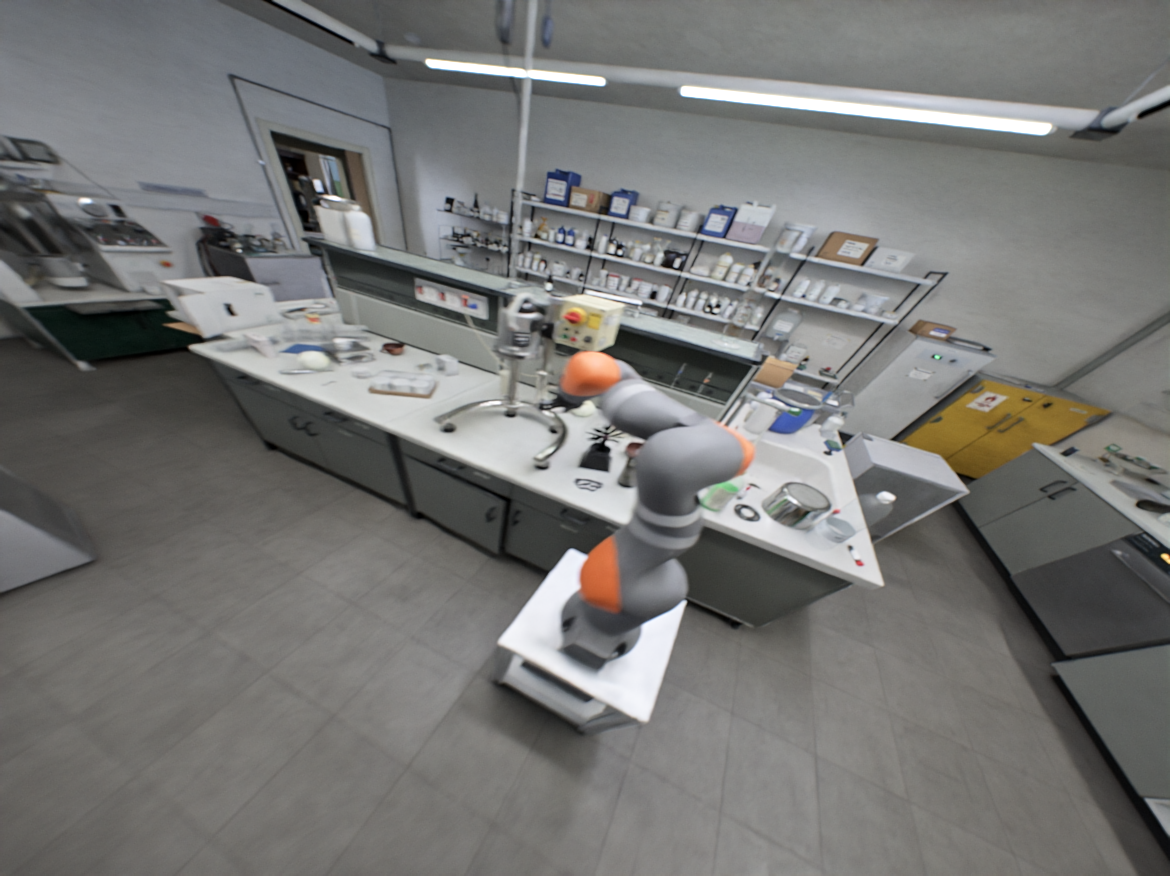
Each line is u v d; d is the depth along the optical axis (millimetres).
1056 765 1437
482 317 1716
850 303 3483
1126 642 1623
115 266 2505
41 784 956
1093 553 1916
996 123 1330
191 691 1170
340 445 1715
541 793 1109
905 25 1515
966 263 2990
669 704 1382
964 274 3037
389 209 4665
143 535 1591
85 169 2641
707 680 1483
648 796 1146
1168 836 1263
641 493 576
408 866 946
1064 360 3129
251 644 1311
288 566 1586
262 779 1032
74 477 1784
